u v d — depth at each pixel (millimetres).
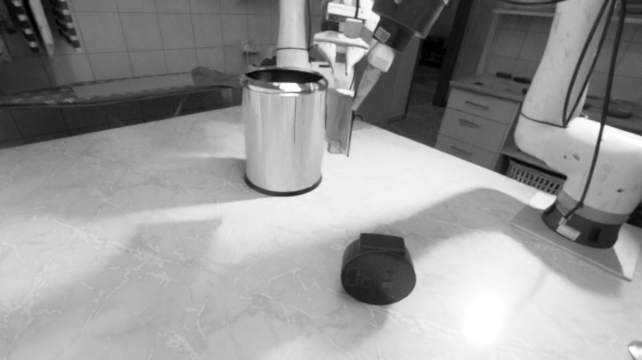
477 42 4075
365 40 500
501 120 2110
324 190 888
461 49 4271
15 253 620
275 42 2368
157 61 1893
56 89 1479
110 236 677
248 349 480
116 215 739
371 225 762
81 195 800
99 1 1599
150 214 750
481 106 2140
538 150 797
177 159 998
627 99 2040
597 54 623
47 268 592
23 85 1546
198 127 1238
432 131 3749
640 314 579
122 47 1747
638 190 649
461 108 2290
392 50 477
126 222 720
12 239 652
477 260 678
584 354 504
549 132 767
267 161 800
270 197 842
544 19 2237
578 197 716
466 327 534
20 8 1096
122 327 499
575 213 727
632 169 632
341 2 681
